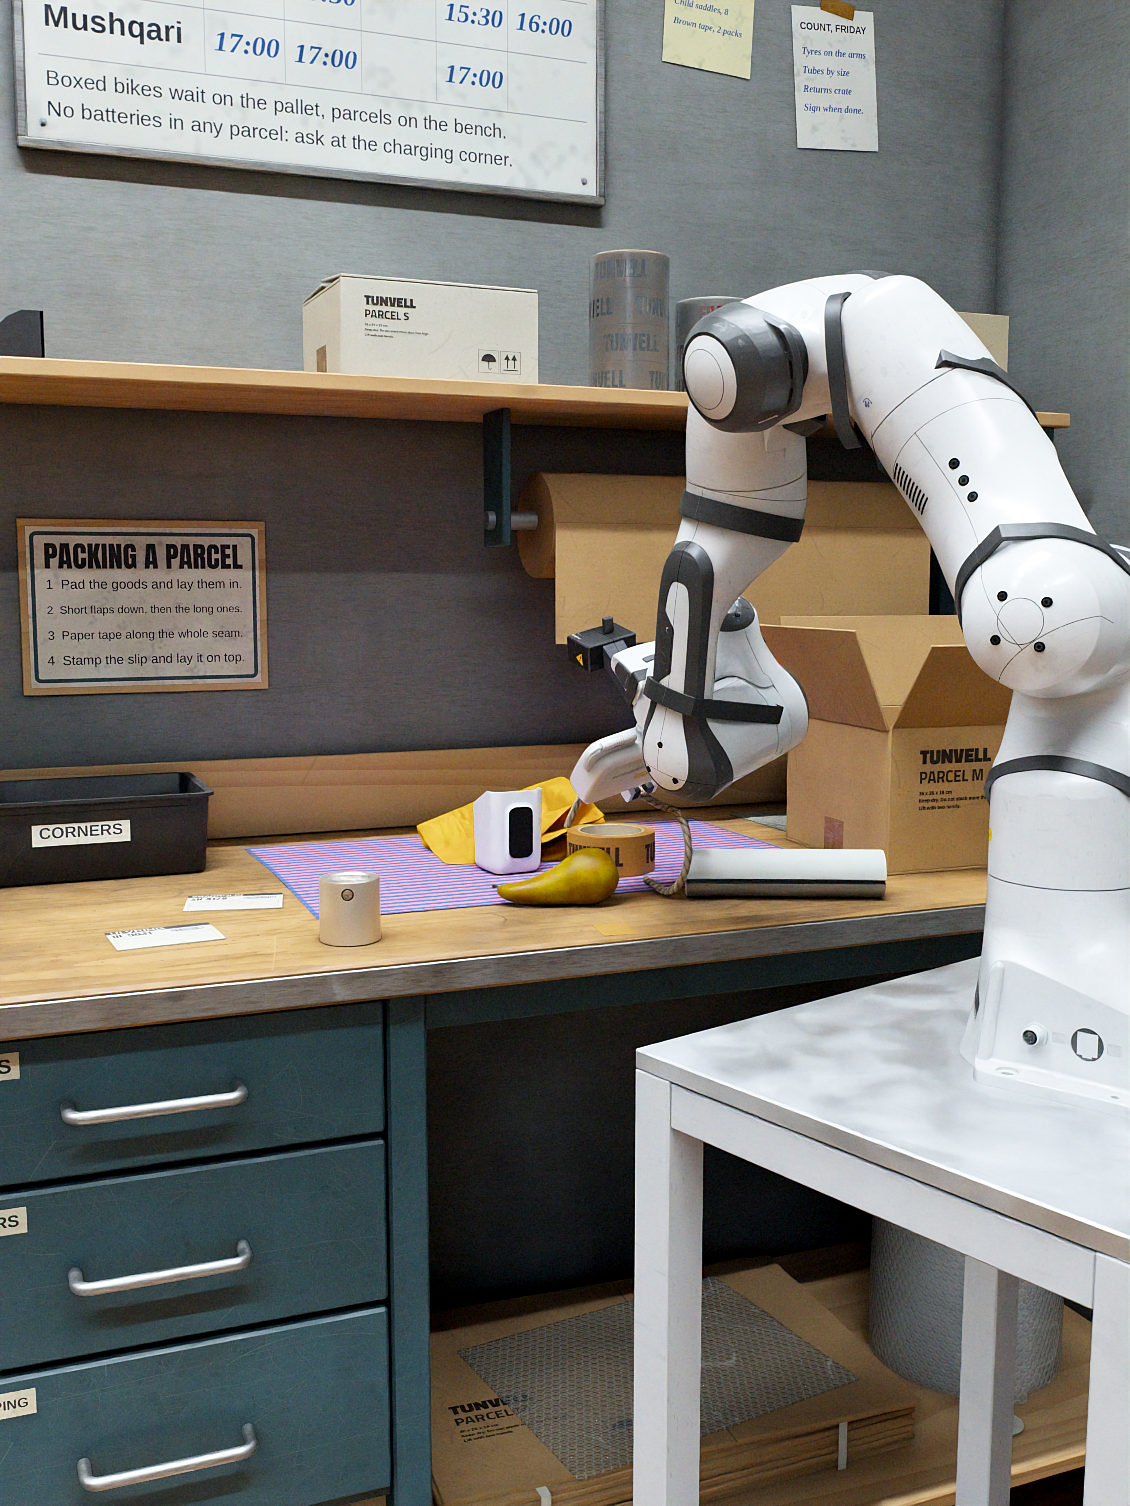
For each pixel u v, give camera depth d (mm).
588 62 2059
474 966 1377
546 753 2141
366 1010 1371
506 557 2107
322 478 1993
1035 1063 1029
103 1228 1299
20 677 1873
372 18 1939
